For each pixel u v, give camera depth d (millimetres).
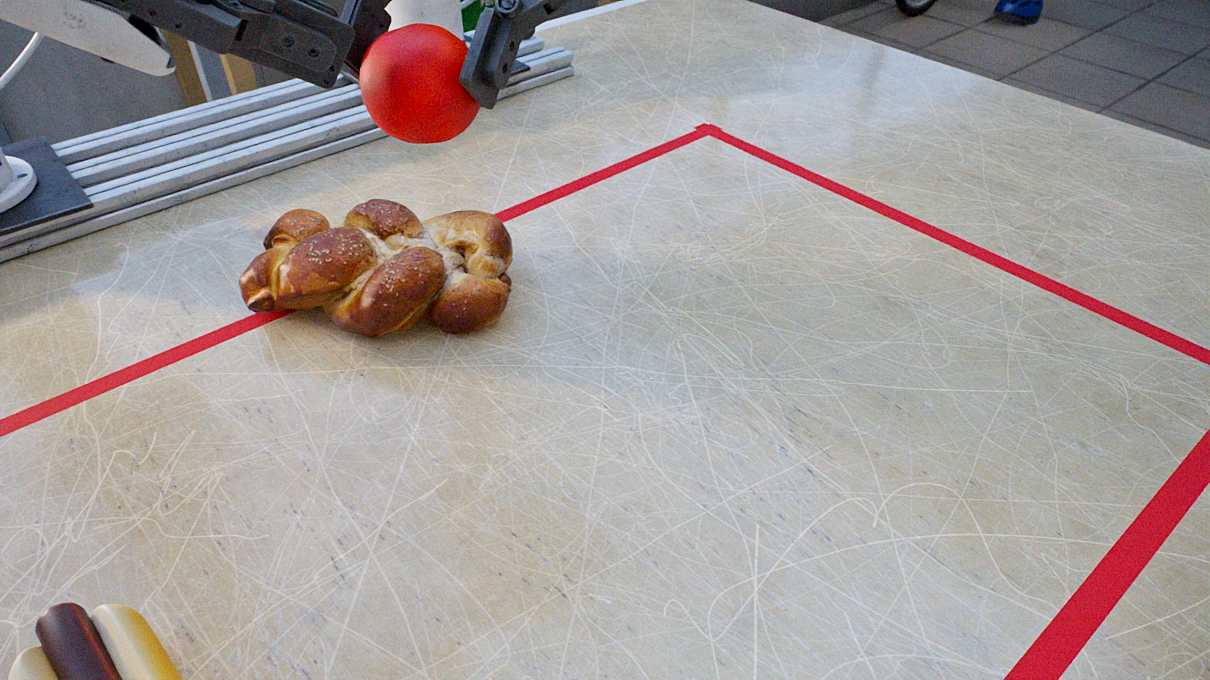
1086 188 831
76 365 624
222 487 531
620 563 487
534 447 558
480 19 402
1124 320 664
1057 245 750
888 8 3931
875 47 1134
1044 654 442
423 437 566
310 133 862
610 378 612
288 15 362
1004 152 892
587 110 976
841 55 1111
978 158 881
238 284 704
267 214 793
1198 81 3251
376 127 913
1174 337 648
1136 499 523
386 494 527
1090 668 436
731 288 699
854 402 592
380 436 566
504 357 630
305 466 545
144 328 658
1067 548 494
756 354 633
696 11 1250
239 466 545
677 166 868
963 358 629
